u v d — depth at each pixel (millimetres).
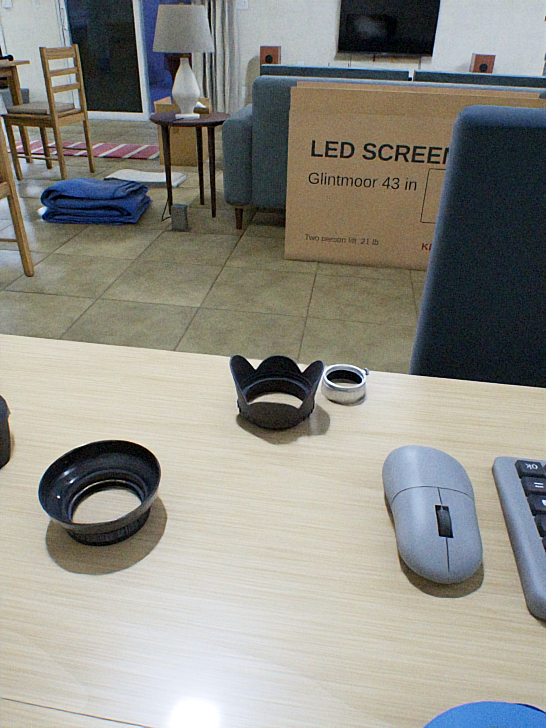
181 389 511
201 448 442
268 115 2705
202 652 300
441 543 334
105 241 2917
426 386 524
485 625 316
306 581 340
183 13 2651
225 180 2923
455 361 633
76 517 379
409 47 5392
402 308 2310
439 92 2425
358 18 5325
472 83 2662
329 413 485
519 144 501
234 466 426
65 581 335
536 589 316
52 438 449
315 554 357
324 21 5479
